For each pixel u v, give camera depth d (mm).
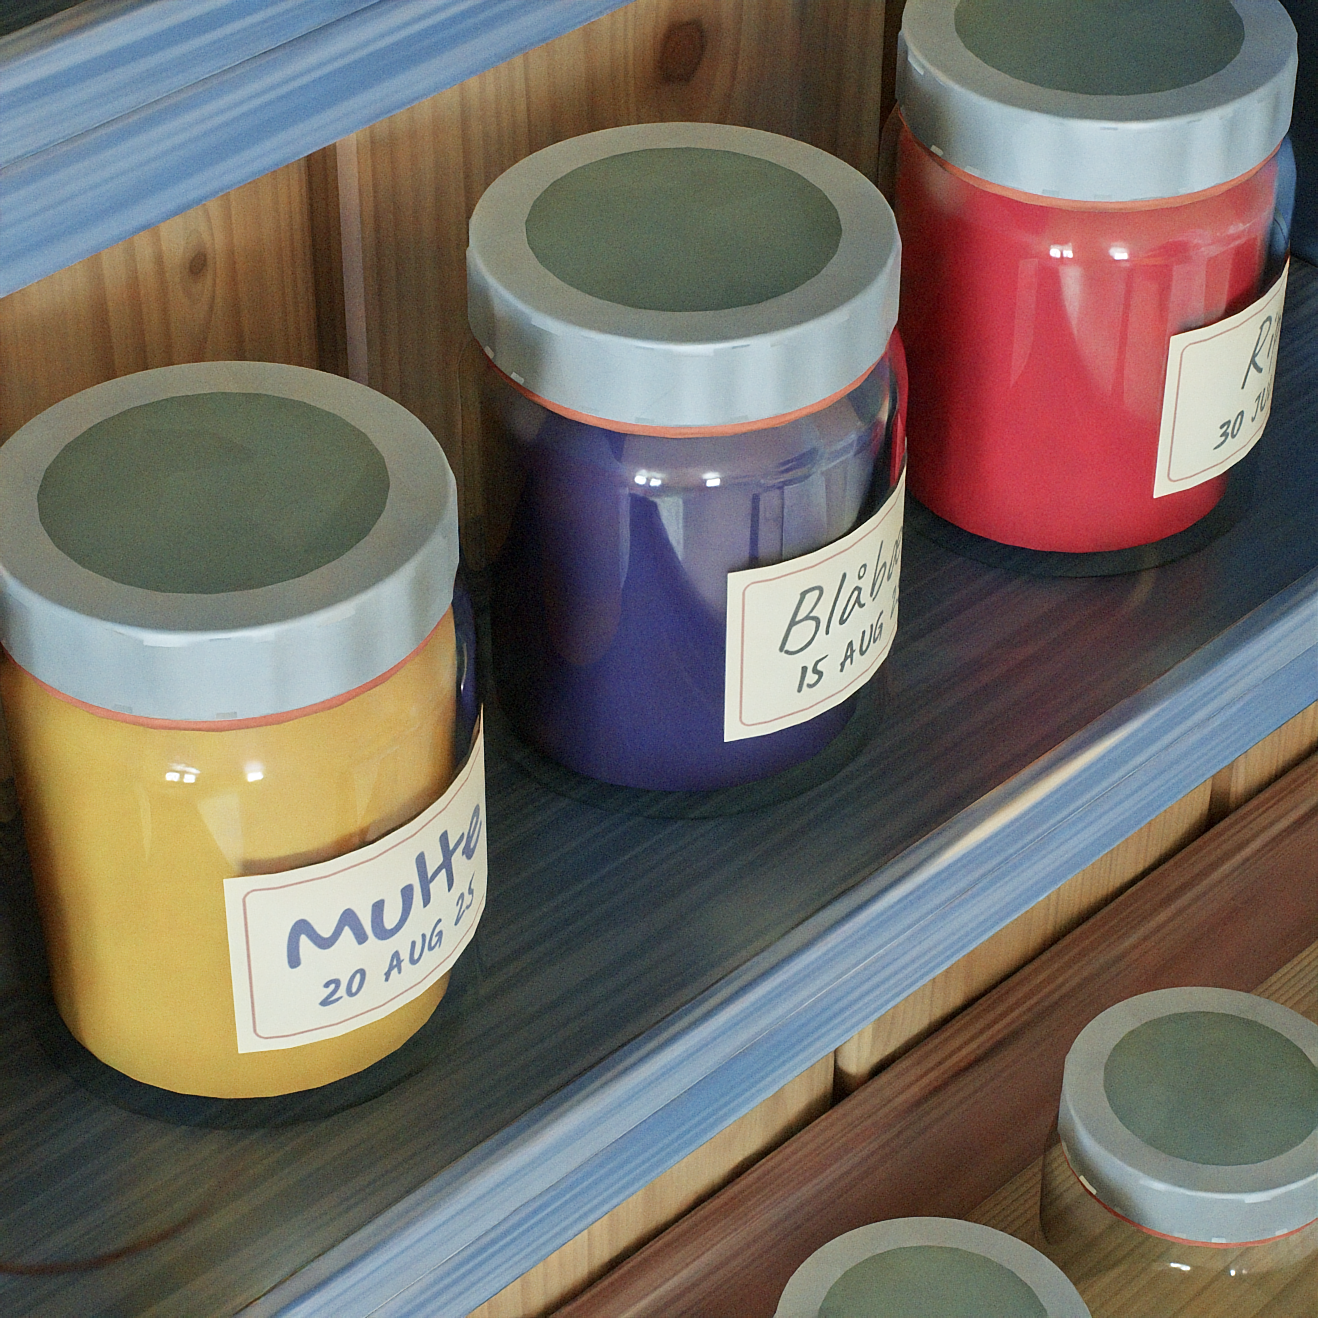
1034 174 734
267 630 594
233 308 736
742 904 708
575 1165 650
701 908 707
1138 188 732
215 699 601
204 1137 658
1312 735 1182
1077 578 791
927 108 747
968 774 739
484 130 764
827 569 698
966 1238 953
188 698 599
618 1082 650
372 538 613
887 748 745
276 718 605
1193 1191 966
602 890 711
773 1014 676
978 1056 1068
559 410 677
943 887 702
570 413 676
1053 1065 1105
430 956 653
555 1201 650
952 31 753
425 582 616
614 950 697
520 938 700
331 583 603
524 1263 652
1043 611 782
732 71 815
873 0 849
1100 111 727
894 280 690
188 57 464
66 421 640
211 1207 644
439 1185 629
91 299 704
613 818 728
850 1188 1046
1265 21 757
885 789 735
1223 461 782
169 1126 660
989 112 732
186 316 725
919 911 699
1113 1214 986
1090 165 730
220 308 732
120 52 455
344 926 633
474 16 499
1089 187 733
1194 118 727
